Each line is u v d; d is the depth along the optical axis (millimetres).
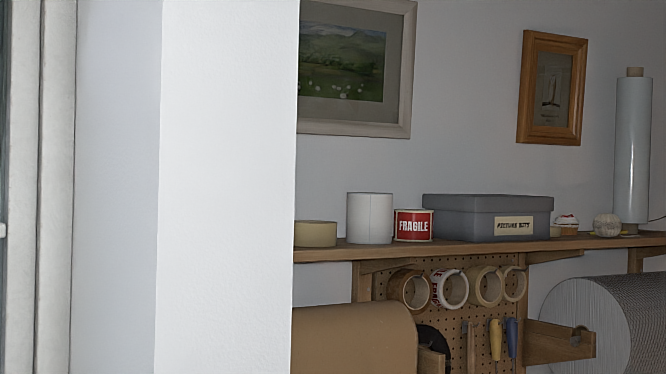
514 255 2361
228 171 1167
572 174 2536
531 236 2143
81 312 1327
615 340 2183
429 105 2222
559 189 2507
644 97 2456
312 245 1805
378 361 1820
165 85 1113
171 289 1126
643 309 2205
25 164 1327
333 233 1831
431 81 2223
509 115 2384
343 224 2080
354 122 2071
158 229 1113
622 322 2167
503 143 2374
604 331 2209
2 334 1332
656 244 2365
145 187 1144
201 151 1144
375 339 1818
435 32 2226
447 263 2225
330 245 1824
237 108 1172
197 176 1142
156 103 1120
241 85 1175
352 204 1927
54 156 1337
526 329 2384
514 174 2402
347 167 2082
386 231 1925
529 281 2447
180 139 1127
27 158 1329
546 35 2401
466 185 2302
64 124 1345
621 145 2476
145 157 1145
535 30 2432
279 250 1216
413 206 2201
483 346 2305
